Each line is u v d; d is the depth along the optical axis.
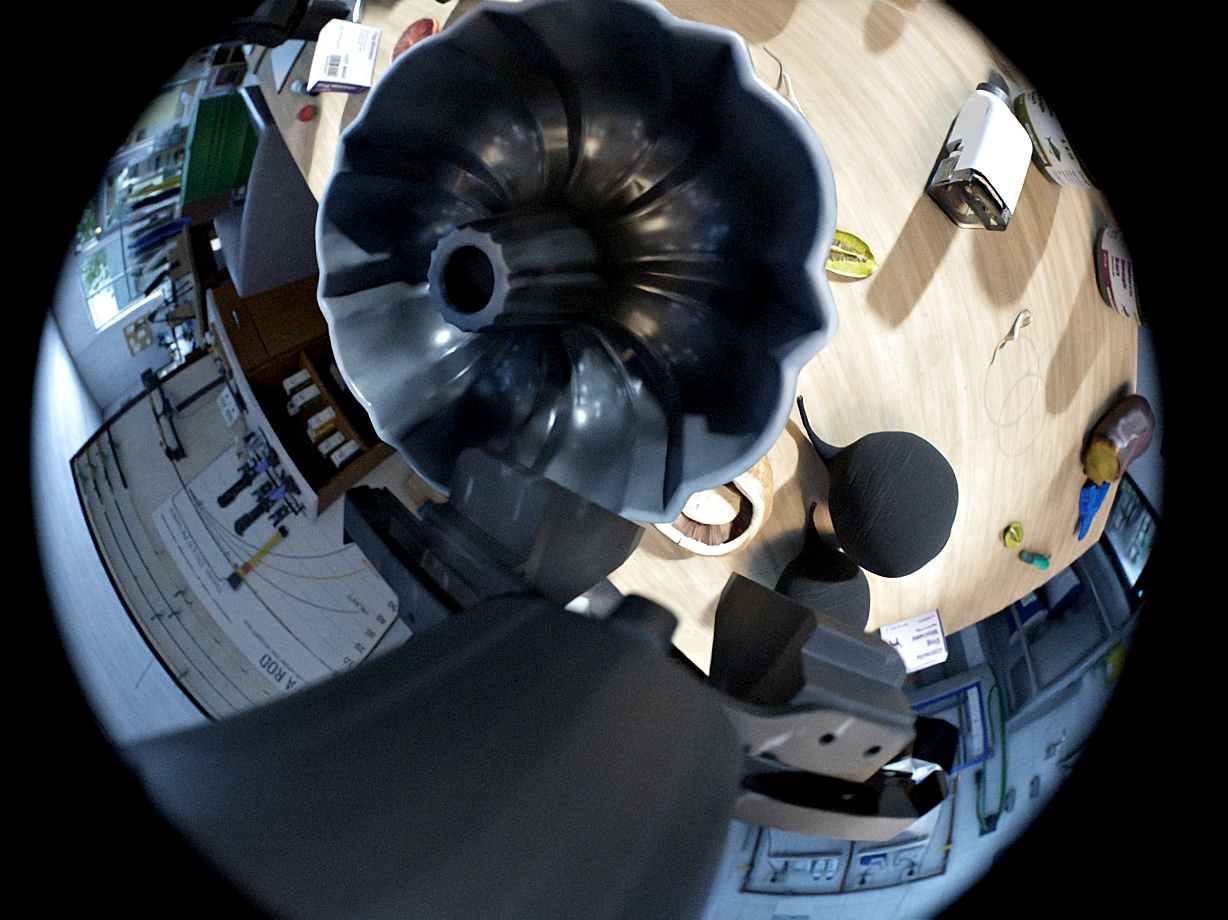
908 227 0.095
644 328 0.185
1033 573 0.122
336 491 1.208
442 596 0.064
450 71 0.070
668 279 0.166
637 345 0.193
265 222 0.490
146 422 0.480
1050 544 0.099
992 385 0.106
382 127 0.083
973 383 0.115
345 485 1.281
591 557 0.098
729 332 0.153
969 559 0.168
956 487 0.101
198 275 0.554
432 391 0.216
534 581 0.077
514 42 0.060
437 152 0.128
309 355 1.162
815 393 0.173
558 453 0.207
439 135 0.112
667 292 0.167
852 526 0.139
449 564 0.069
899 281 0.115
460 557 0.068
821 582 0.184
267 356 0.898
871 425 0.166
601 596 1.983
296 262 0.760
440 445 0.201
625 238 0.153
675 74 0.062
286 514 1.011
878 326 0.135
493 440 0.219
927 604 0.213
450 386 0.225
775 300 0.116
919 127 0.051
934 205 0.077
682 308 0.171
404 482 1.723
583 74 0.084
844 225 0.114
